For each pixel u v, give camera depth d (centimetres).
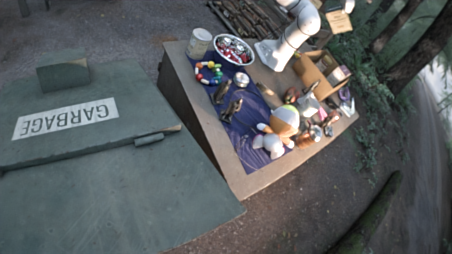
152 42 226.1
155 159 41.7
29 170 34.4
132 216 30.4
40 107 49.3
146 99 56.3
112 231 27.6
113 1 259.6
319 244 138.6
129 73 69.6
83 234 26.2
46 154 36.2
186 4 298.4
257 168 64.7
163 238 27.7
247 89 84.4
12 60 166.0
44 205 28.9
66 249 23.4
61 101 52.5
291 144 64.1
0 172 30.3
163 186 36.2
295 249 133.1
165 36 237.9
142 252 25.3
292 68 105.3
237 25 261.1
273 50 93.2
